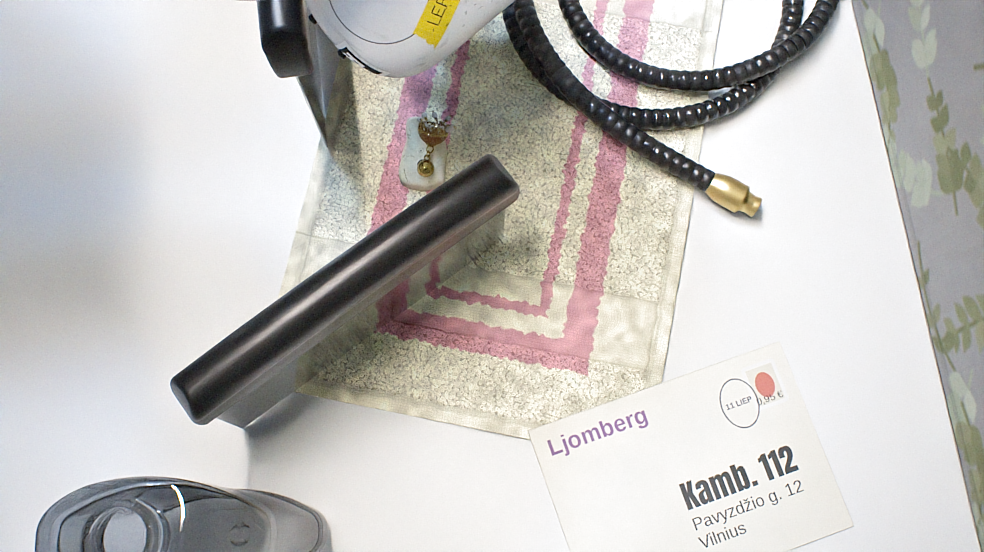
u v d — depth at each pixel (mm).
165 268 562
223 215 570
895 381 548
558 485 526
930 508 530
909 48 541
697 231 569
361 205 568
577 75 589
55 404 543
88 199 573
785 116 587
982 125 477
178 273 562
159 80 592
